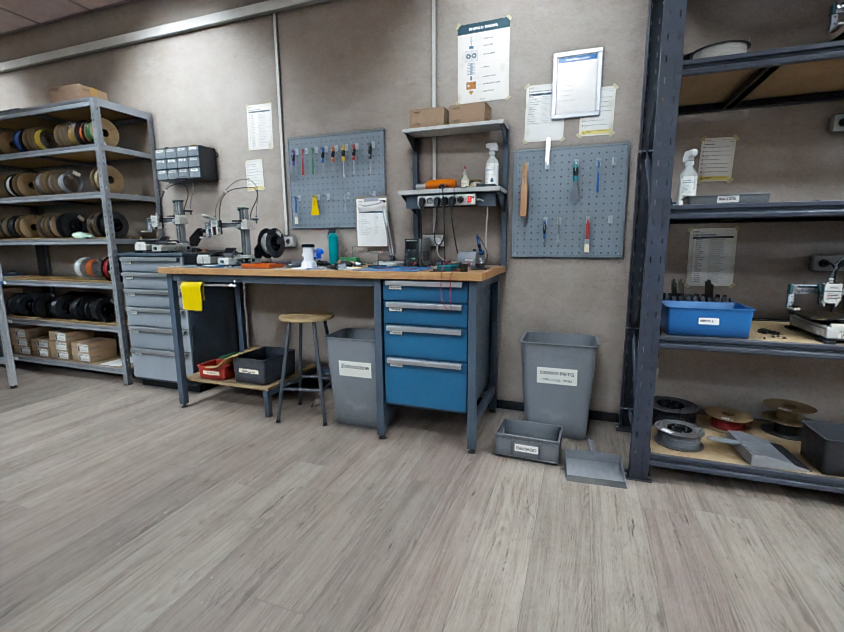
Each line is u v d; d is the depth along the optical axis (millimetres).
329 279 2308
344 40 2746
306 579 1375
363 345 2389
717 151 2182
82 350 3473
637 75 2247
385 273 2154
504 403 2757
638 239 2317
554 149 2420
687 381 2391
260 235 2877
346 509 1735
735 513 1692
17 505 1776
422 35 2580
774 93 1960
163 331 3025
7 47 3778
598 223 2405
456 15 2498
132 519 1681
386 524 1641
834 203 1555
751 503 1756
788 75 1746
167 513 1717
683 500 1779
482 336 2431
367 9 2666
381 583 1357
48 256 4025
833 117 1991
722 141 2168
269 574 1397
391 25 2632
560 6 2316
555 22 2335
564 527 1616
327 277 2310
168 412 2744
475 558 1462
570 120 2385
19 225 3478
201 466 2077
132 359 3534
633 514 1690
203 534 1591
